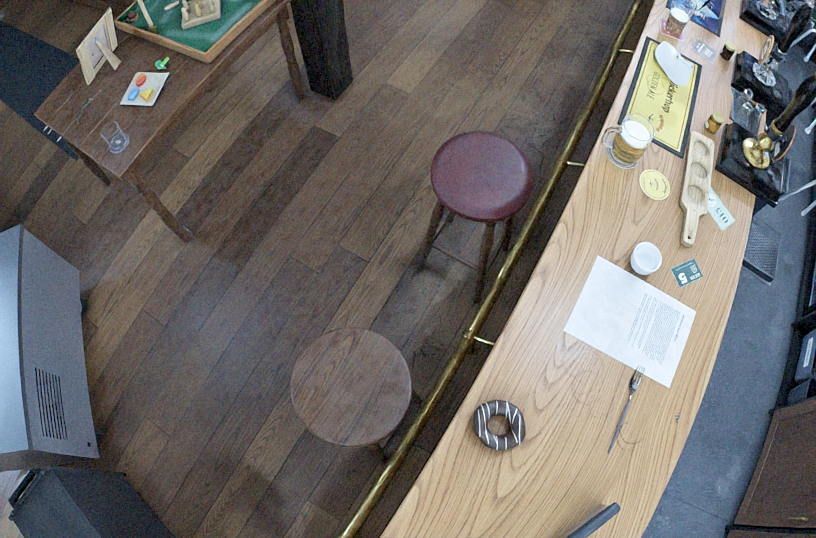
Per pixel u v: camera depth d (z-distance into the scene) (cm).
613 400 105.4
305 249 235.8
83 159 223.4
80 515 131.8
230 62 201.3
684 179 125.9
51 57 297.4
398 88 272.9
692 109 137.8
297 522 188.4
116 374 210.5
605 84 251.6
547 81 276.6
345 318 223.3
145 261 233.0
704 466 194.3
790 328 218.9
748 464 192.7
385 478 176.3
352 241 237.4
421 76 276.4
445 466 100.5
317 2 204.5
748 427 200.0
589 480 98.6
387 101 269.2
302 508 190.9
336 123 263.5
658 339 110.6
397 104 268.4
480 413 101.6
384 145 257.9
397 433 204.2
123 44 197.8
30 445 133.8
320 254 234.8
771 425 190.5
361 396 136.6
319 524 188.4
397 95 270.9
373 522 189.3
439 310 224.9
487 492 98.2
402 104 268.4
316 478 196.2
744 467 192.3
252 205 244.7
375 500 173.3
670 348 109.6
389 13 298.1
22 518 127.9
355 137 259.9
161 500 188.7
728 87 143.1
